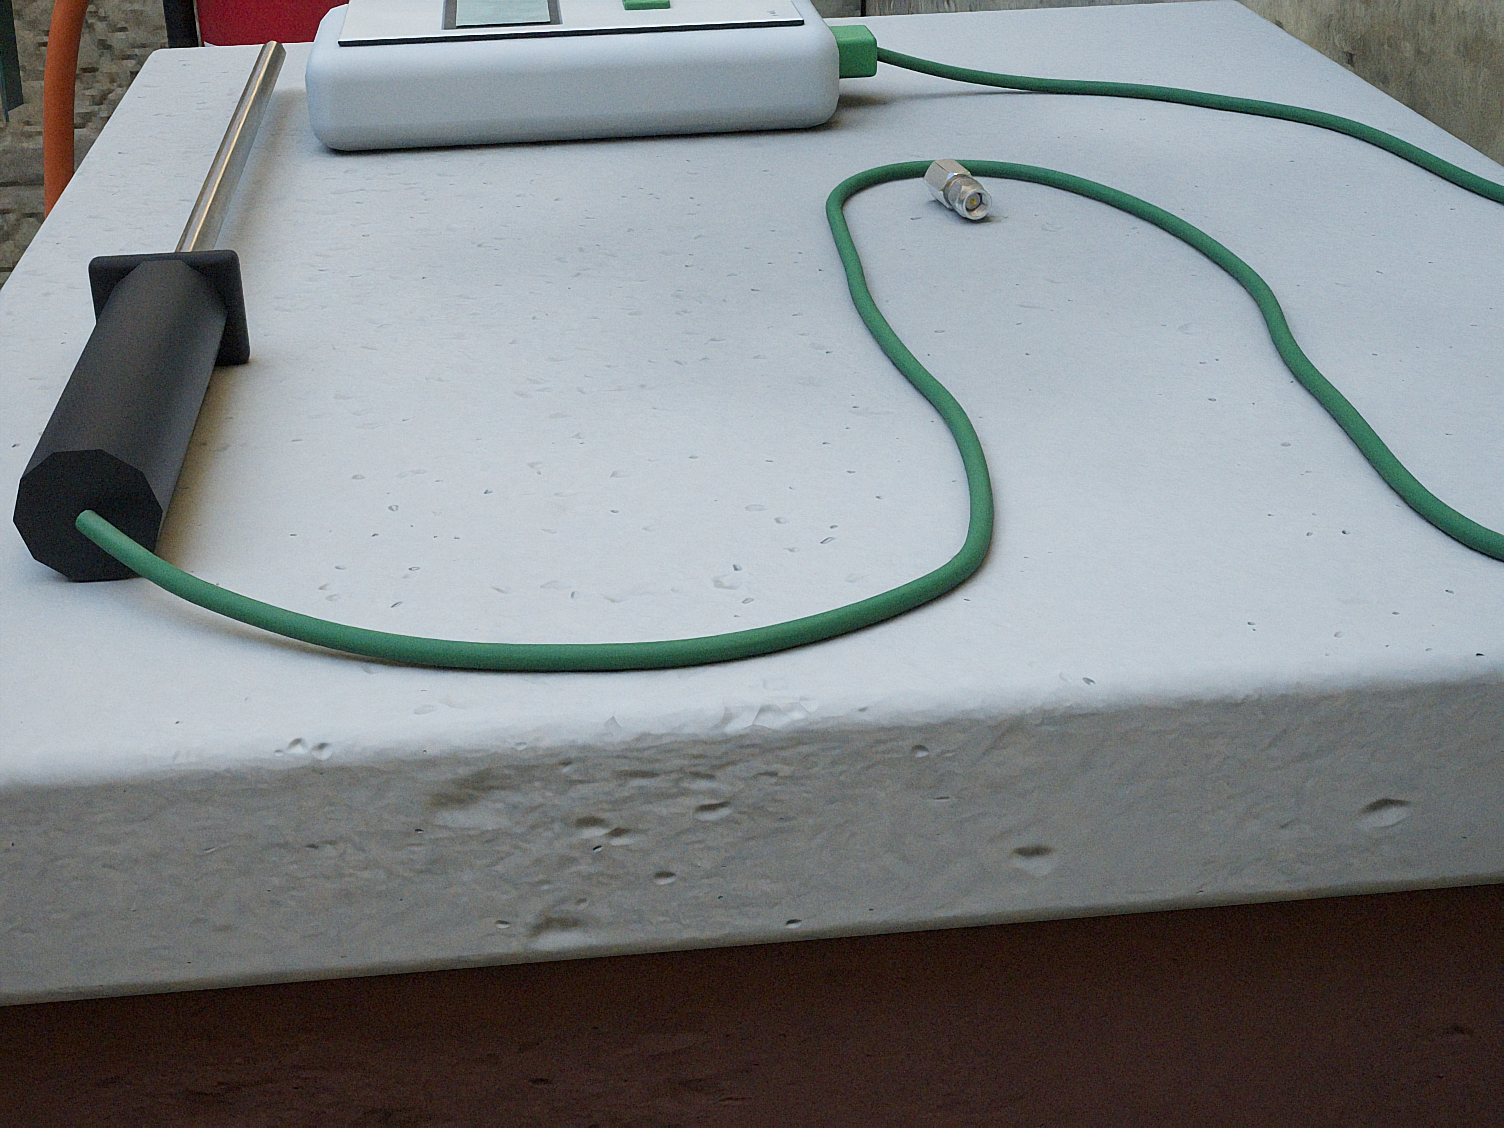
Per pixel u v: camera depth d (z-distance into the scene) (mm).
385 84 615
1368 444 406
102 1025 350
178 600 366
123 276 458
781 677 337
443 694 334
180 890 330
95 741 324
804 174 596
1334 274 507
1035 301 495
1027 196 571
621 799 332
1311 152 604
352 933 336
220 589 351
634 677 338
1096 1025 370
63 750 322
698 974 358
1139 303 492
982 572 368
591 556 378
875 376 454
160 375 403
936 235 542
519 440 427
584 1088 365
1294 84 676
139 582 373
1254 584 362
